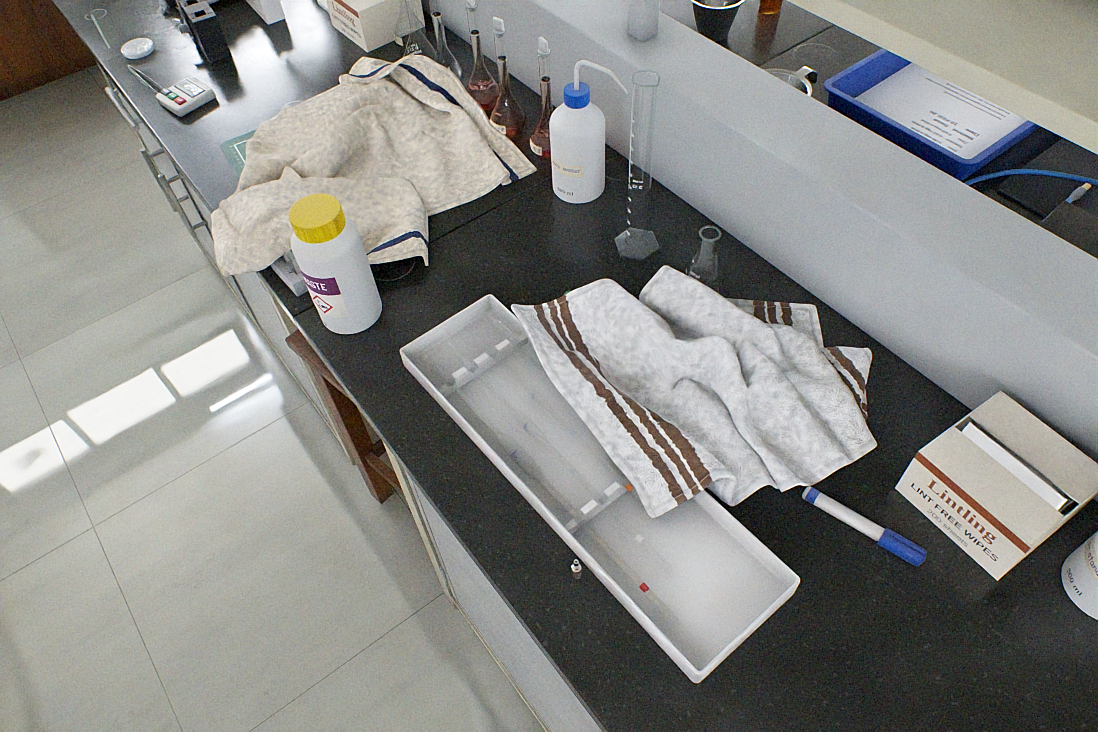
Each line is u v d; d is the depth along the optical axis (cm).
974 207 85.7
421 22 144.3
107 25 152.0
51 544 181.3
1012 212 84.9
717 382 88.8
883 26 61.9
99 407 204.5
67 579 175.8
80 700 159.6
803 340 91.6
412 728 152.8
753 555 79.5
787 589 77.2
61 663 164.4
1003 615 74.9
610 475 86.0
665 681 73.0
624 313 93.5
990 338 81.5
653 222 110.3
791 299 100.3
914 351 91.2
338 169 119.2
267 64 140.5
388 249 106.6
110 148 272.4
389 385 95.6
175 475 190.7
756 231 103.0
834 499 83.2
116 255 239.3
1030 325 76.8
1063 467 75.7
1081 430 78.3
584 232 109.9
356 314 98.2
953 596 76.3
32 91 296.9
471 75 134.8
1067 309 76.5
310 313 103.5
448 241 110.3
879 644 74.0
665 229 109.3
